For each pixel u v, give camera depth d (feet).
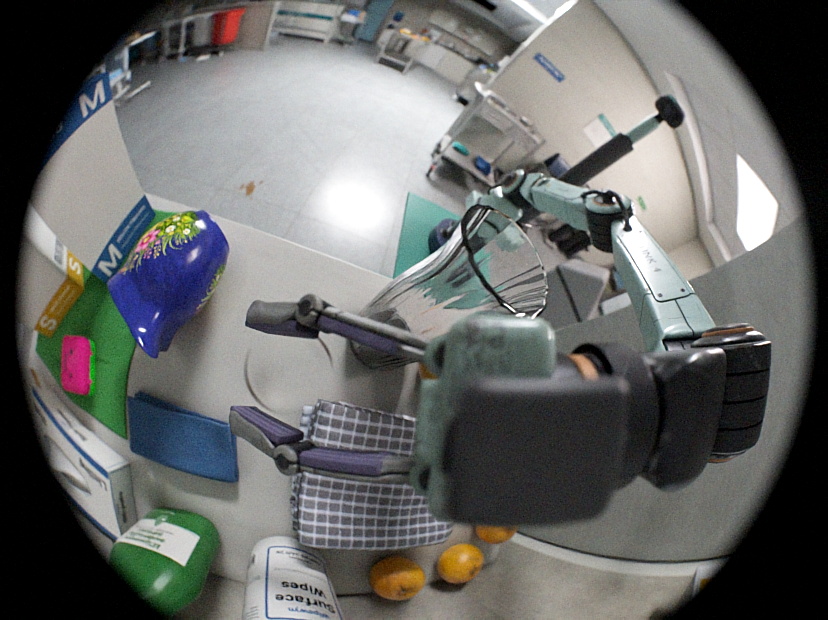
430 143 7.061
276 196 3.699
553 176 5.959
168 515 0.198
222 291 0.650
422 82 10.512
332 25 6.774
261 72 4.521
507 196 1.458
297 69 5.501
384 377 0.863
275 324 0.257
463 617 0.294
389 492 0.523
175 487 0.305
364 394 0.804
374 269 4.270
